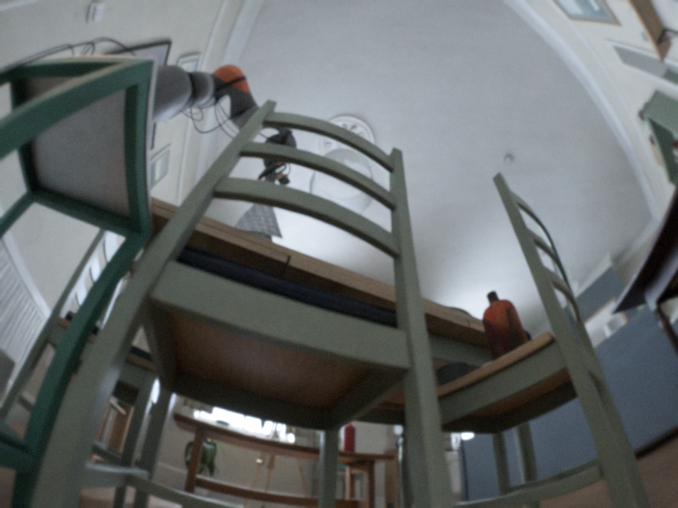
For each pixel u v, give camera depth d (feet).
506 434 5.296
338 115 8.119
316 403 1.905
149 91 1.014
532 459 2.095
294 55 6.710
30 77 0.616
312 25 6.036
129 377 1.715
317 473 7.197
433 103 7.621
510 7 4.842
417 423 0.889
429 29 5.923
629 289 2.342
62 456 0.313
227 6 4.509
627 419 2.696
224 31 5.289
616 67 3.602
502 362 1.511
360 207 7.041
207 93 2.580
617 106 5.383
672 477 0.620
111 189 1.409
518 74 6.417
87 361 0.529
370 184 1.706
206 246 2.061
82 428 0.403
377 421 4.339
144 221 1.541
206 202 1.205
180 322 1.239
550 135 7.676
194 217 1.098
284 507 6.616
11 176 1.433
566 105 6.712
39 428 0.567
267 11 5.626
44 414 0.626
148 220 1.602
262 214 2.604
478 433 2.135
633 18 1.545
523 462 2.132
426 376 1.022
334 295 1.279
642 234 9.884
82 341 1.005
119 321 0.666
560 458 3.676
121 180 1.370
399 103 7.732
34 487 0.378
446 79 7.003
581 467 1.309
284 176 3.561
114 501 1.008
